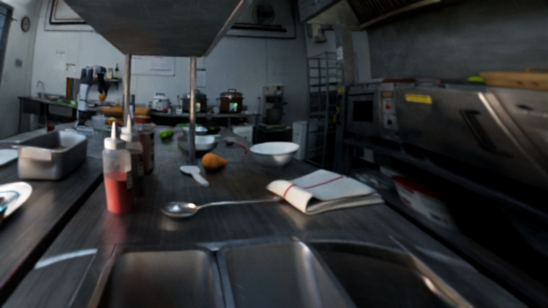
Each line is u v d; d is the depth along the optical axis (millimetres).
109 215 389
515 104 1136
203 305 272
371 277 326
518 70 1565
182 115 3435
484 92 1168
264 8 4730
